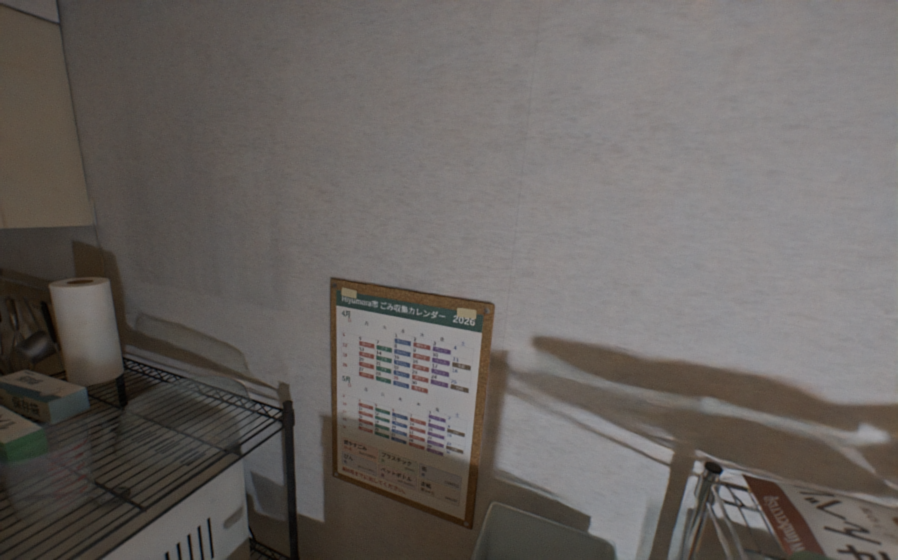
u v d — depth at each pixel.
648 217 0.508
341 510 0.855
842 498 0.428
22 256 1.152
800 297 0.464
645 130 0.489
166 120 0.809
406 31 0.578
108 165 0.914
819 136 0.428
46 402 0.679
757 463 0.519
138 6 0.772
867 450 0.470
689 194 0.485
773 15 0.421
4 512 0.629
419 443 0.721
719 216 0.478
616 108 0.496
